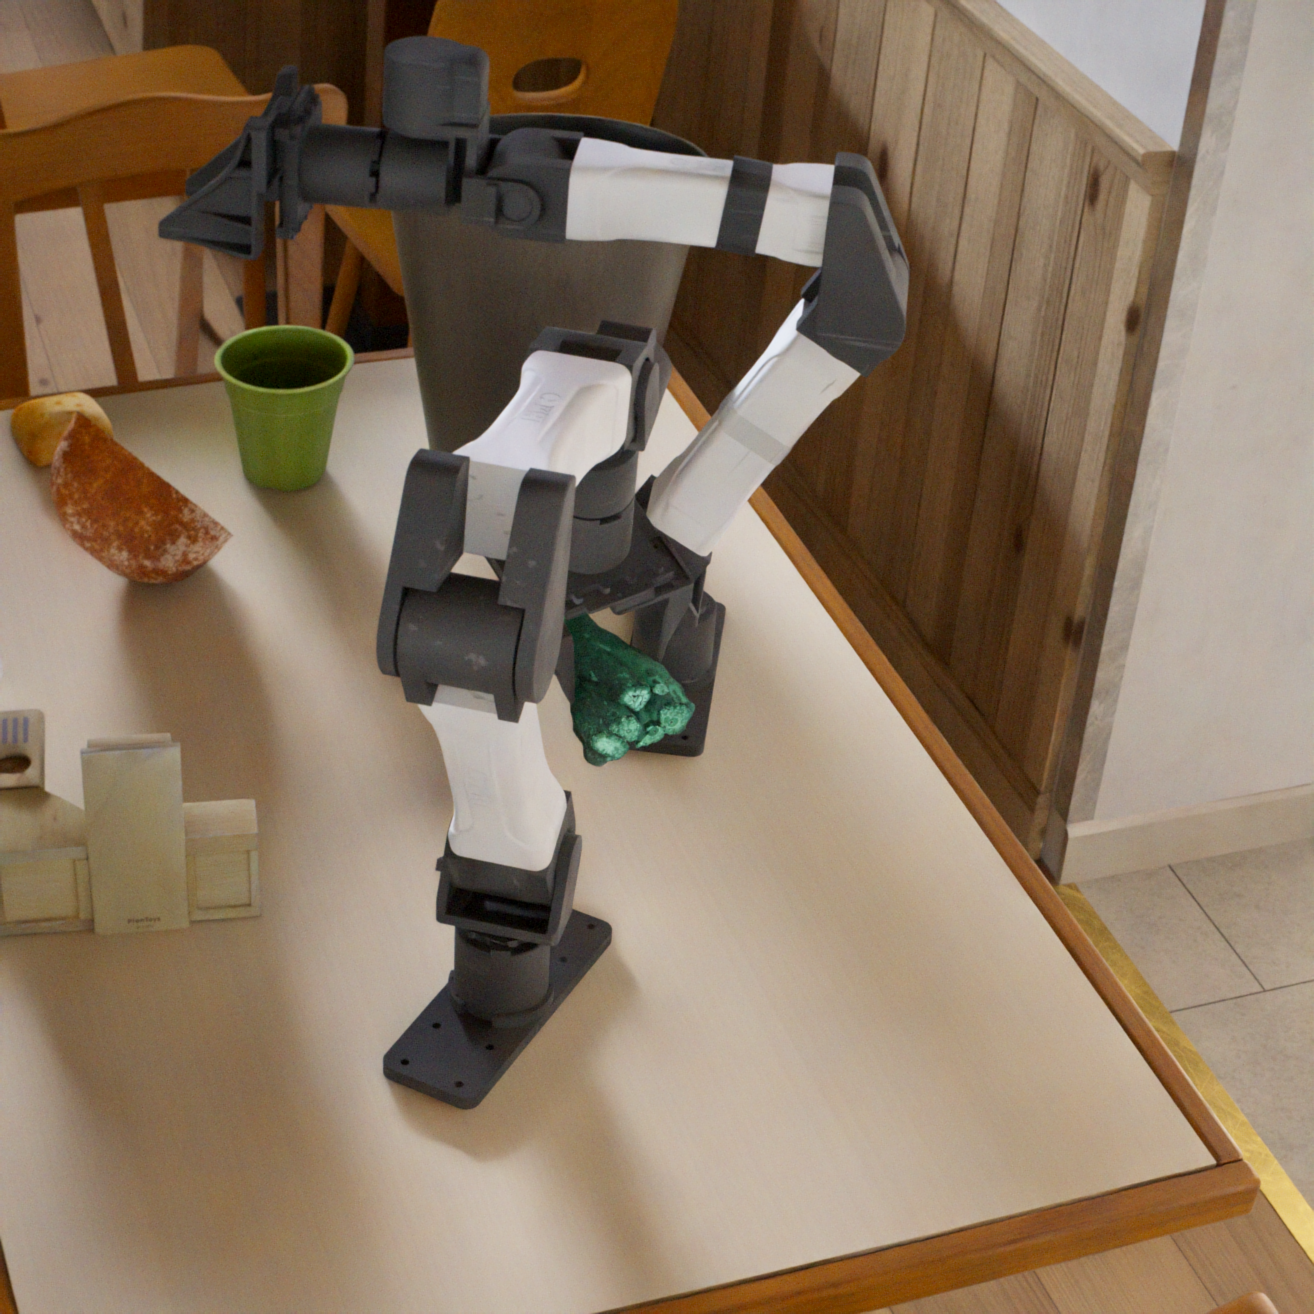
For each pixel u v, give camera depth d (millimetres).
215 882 1748
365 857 1836
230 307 4041
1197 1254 2701
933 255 3127
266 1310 1506
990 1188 1659
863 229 1759
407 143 1762
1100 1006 1808
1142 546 2874
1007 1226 1635
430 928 1786
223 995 1708
